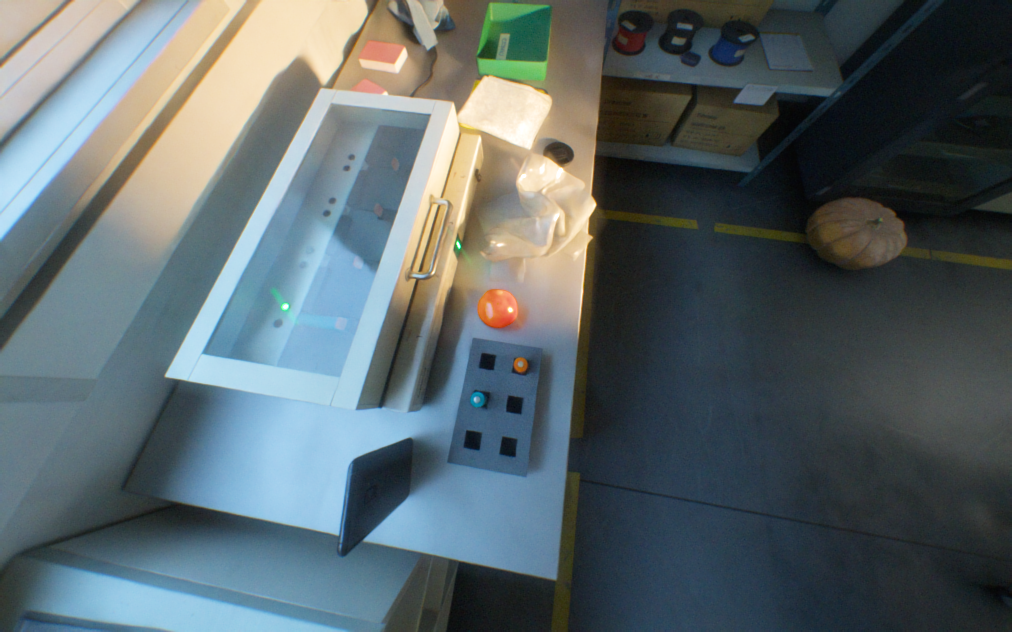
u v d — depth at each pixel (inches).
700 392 45.72
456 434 15.17
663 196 58.20
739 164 54.80
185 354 13.37
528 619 36.86
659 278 52.28
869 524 39.76
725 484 41.52
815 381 46.07
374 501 11.63
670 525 39.98
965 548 38.75
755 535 39.49
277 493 15.52
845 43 50.37
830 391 45.54
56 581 12.19
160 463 16.07
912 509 40.27
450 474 15.72
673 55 43.15
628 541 39.43
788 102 60.25
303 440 16.37
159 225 15.22
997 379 45.85
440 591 28.12
